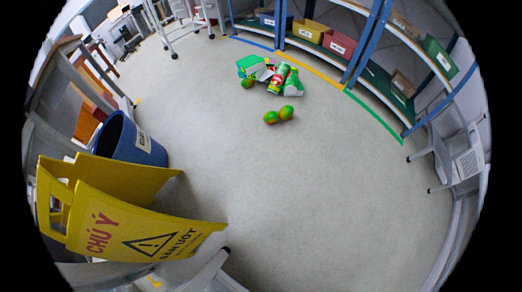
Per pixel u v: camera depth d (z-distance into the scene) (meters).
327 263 0.386
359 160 0.565
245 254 0.437
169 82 0.877
